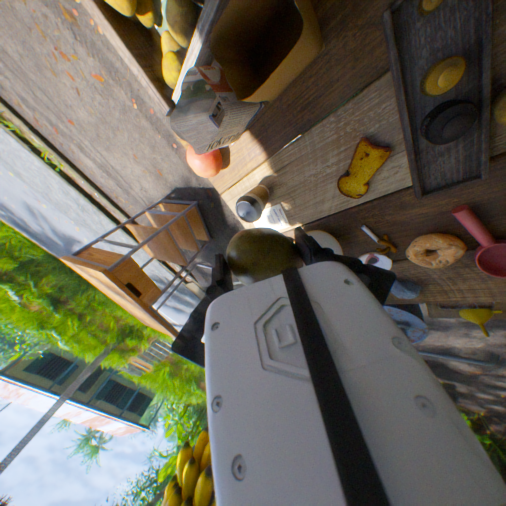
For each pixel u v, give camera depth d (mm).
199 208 1724
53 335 7205
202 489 297
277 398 66
